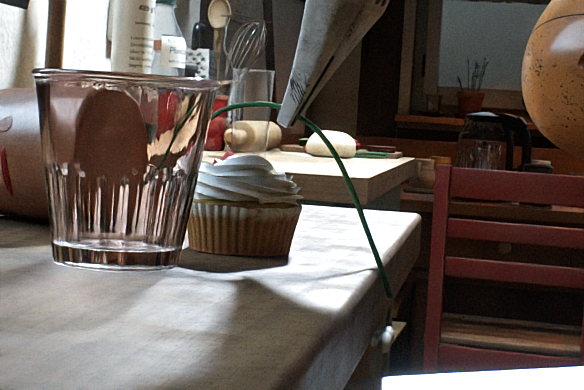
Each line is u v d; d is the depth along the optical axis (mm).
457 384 686
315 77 660
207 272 587
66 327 423
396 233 849
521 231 2859
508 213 3220
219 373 365
